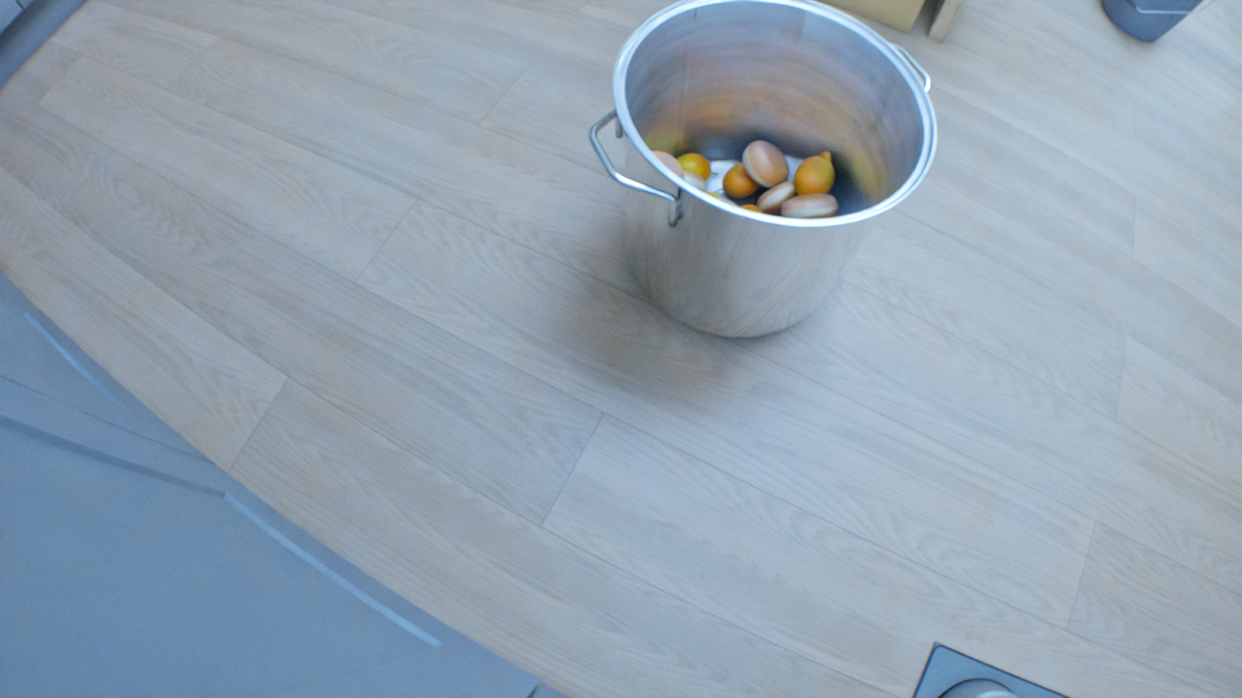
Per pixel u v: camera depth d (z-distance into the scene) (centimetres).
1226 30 138.7
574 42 120.0
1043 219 104.9
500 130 110.7
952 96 116.4
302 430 89.0
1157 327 96.3
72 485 33.1
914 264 100.4
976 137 112.2
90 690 16.6
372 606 56.6
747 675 76.4
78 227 104.4
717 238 68.7
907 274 99.6
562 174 106.7
